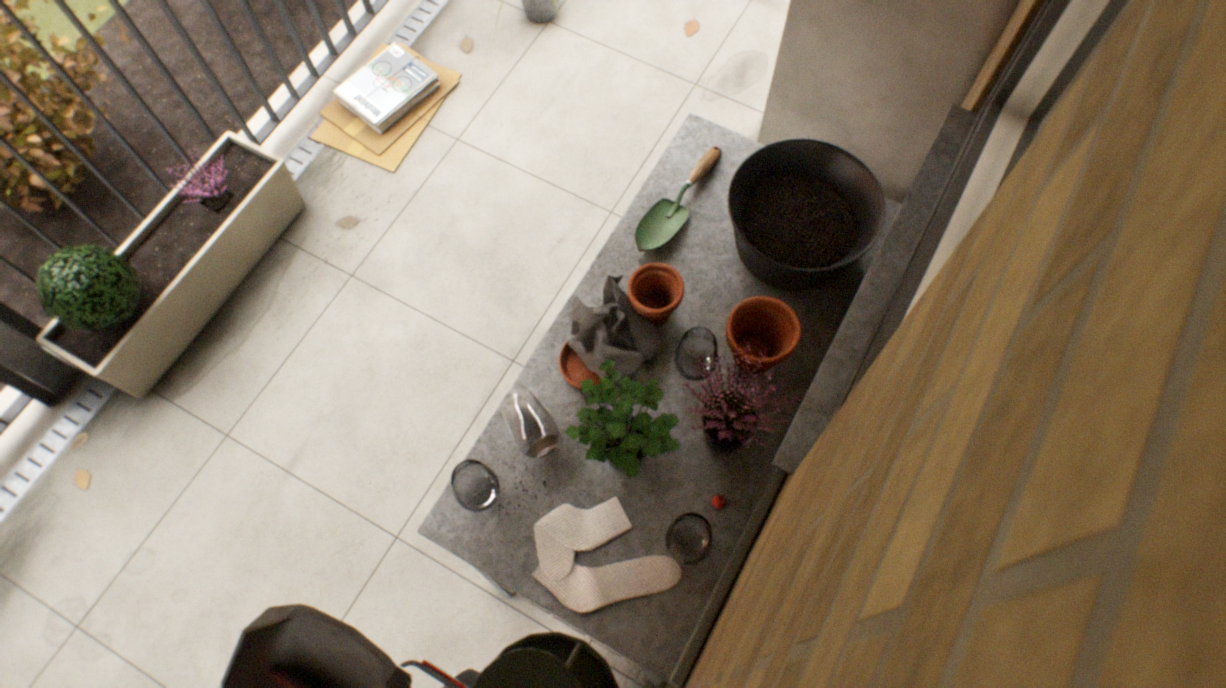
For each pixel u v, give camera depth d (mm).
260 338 2522
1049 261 318
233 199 2461
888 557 334
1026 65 1296
